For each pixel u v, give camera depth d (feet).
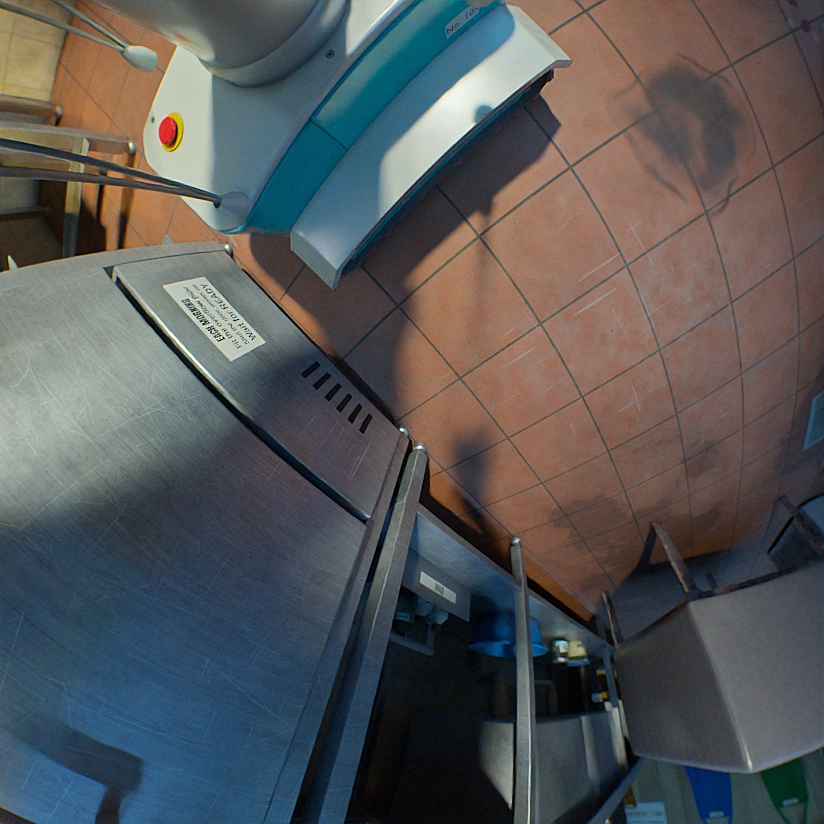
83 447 0.486
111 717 0.231
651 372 1.477
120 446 0.580
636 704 1.674
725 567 2.645
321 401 1.456
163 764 0.235
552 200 1.106
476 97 0.649
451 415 1.985
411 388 1.920
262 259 1.552
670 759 0.925
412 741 1.647
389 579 1.217
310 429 1.294
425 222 1.303
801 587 0.957
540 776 1.000
